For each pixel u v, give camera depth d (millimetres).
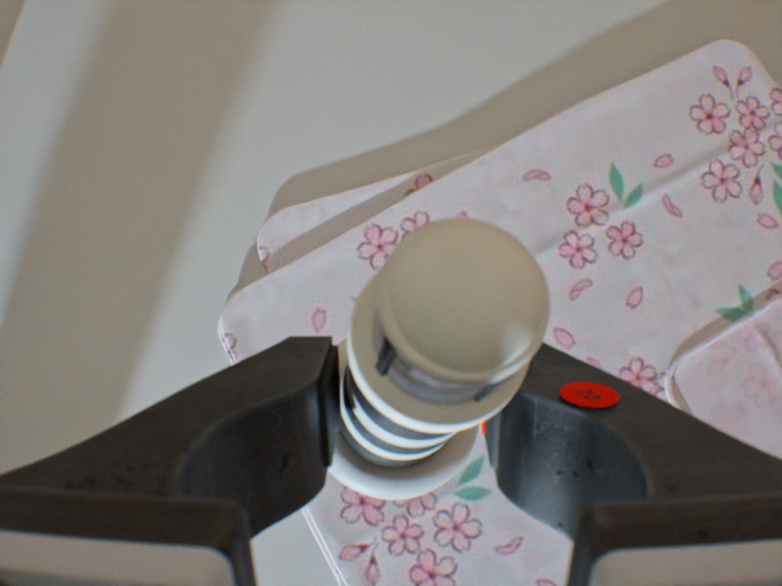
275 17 349
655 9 341
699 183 316
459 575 293
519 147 324
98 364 323
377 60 342
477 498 298
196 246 330
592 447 84
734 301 305
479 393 77
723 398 297
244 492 90
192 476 76
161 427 81
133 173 338
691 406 298
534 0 345
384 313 65
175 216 333
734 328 302
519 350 63
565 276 313
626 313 308
